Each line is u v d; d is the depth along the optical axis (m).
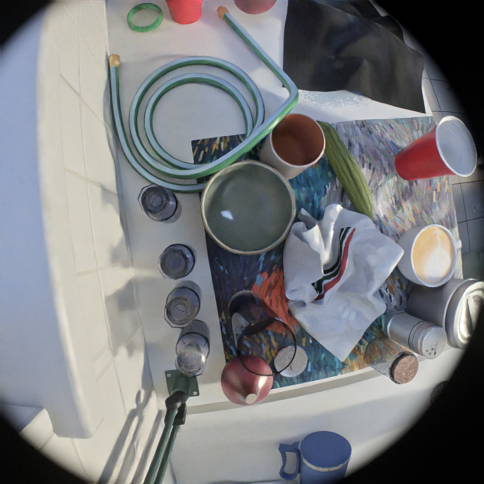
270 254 0.403
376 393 0.395
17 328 0.153
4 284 0.154
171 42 0.419
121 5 0.423
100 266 0.287
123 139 0.397
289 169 0.342
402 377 0.317
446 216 0.407
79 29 0.294
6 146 0.158
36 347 0.152
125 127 0.412
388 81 0.406
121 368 0.290
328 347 0.392
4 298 0.153
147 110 0.399
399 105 0.413
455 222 0.406
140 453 0.281
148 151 0.411
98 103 0.347
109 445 0.217
